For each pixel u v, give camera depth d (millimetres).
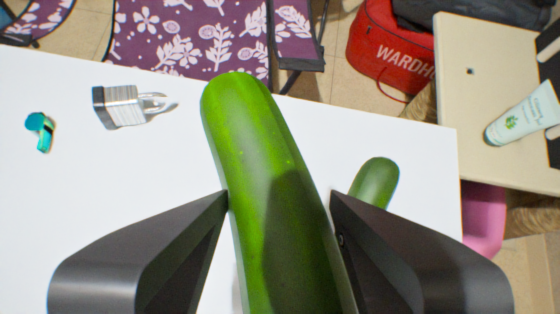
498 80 721
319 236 130
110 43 958
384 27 1131
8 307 318
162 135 398
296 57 683
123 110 362
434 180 409
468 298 67
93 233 351
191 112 412
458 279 69
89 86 413
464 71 721
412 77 1247
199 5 1016
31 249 339
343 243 125
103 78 418
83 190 366
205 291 340
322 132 419
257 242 129
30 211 352
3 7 1097
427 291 68
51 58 422
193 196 375
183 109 413
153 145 392
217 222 130
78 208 358
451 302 67
